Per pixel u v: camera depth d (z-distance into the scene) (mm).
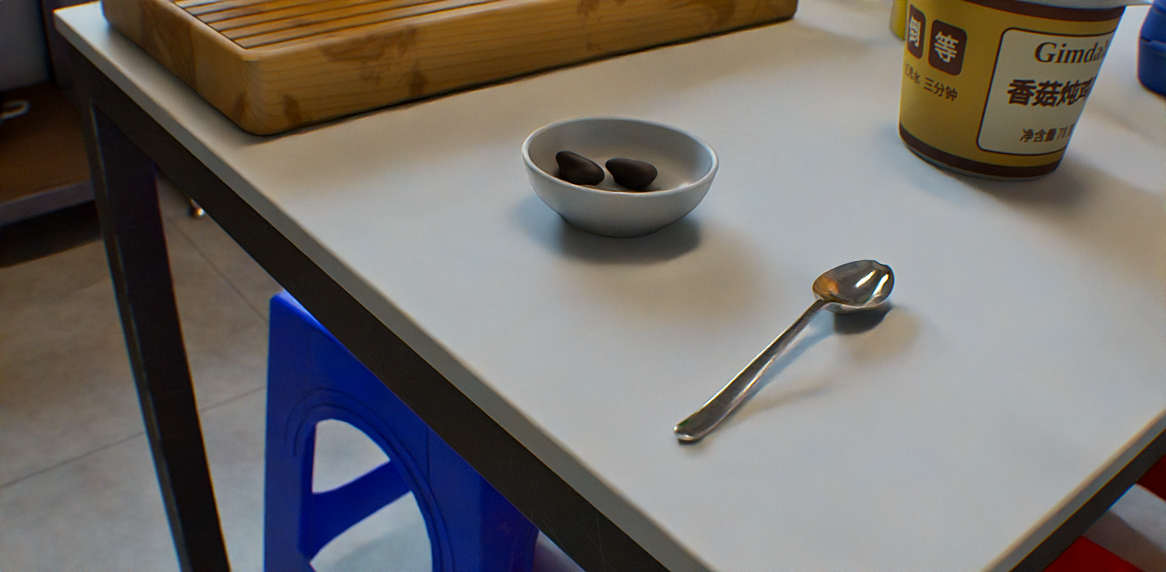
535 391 356
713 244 451
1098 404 366
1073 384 376
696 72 635
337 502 1164
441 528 856
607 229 438
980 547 303
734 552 297
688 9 669
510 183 490
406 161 505
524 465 367
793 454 335
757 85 622
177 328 836
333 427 1478
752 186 502
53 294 1725
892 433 347
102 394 1506
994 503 319
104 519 1291
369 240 438
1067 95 496
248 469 1391
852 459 335
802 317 381
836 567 294
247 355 1611
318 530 1163
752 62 658
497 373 364
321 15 562
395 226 449
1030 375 380
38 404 1475
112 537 1266
